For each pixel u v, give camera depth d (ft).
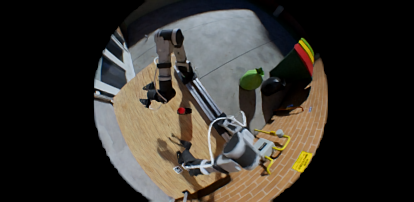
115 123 1.602
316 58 4.426
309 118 2.293
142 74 2.134
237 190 2.076
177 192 1.516
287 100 5.255
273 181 1.540
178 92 2.151
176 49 1.130
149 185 1.267
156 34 0.685
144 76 2.129
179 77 2.078
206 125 2.060
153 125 1.900
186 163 1.020
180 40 0.878
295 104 4.026
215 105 2.051
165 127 1.933
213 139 2.005
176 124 1.983
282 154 2.267
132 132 1.759
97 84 1.380
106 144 0.922
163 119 1.968
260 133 4.775
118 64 3.230
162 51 0.782
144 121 1.885
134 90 2.008
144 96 2.018
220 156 0.702
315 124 1.772
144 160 1.635
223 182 2.903
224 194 2.156
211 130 2.047
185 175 1.707
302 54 2.943
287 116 3.925
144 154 1.681
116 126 1.590
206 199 2.198
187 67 1.608
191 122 2.036
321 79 2.667
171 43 0.786
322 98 2.034
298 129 2.519
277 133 2.876
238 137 0.643
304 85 4.385
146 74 2.149
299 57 2.998
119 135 1.538
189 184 1.645
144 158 1.651
